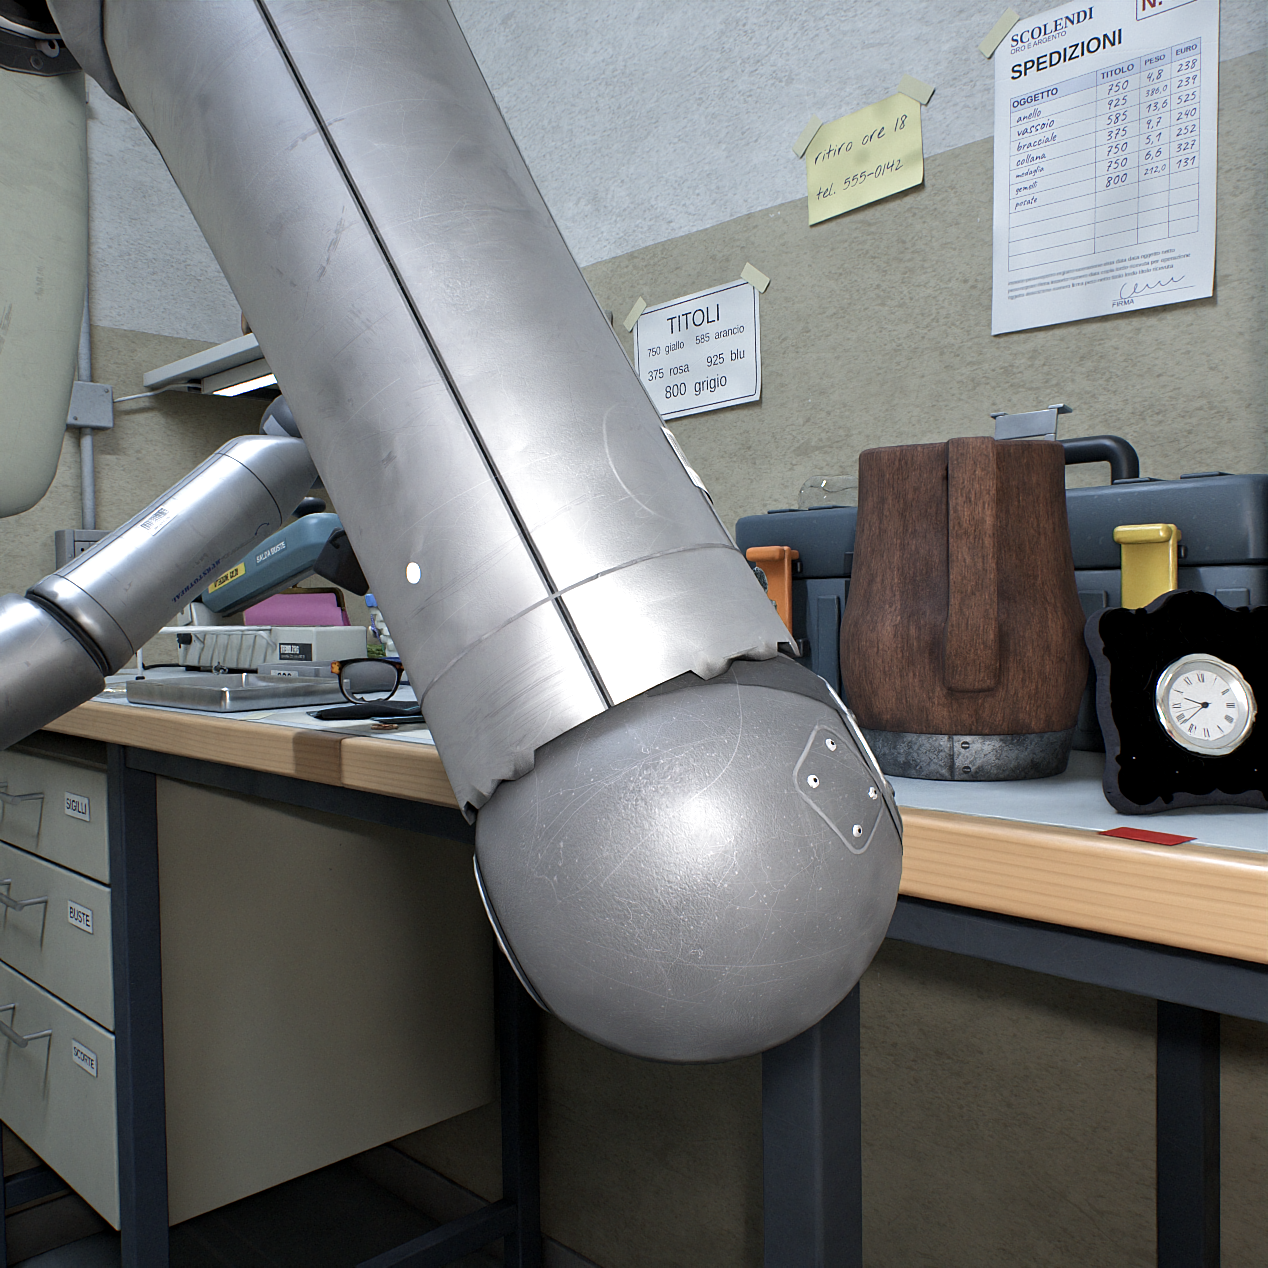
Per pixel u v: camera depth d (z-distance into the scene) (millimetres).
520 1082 1650
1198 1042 982
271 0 272
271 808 1430
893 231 1242
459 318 254
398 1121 1561
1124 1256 1100
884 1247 1292
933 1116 1242
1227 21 1002
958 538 549
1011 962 530
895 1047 1273
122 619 723
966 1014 1210
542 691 235
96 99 1868
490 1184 1806
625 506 247
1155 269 1048
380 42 274
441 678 250
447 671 248
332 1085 1492
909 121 1223
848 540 810
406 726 907
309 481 815
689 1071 1495
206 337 1998
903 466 601
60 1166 1434
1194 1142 987
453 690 247
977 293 1176
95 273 1869
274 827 1433
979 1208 1207
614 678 232
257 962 1419
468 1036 1641
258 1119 1421
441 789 747
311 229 263
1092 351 1094
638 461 255
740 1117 1436
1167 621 506
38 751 1503
